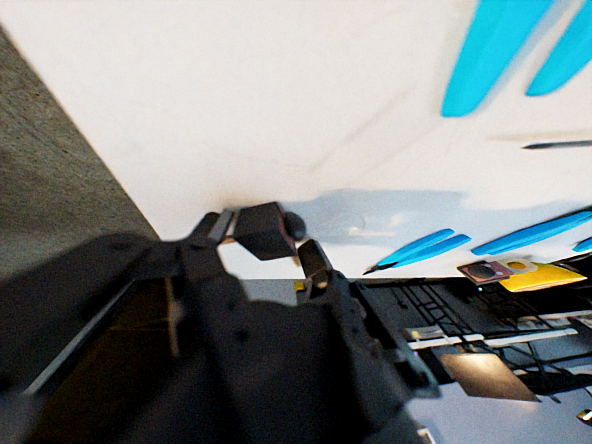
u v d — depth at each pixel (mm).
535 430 1302
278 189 85
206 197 85
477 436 1241
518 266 223
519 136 72
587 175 97
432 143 71
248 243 75
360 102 56
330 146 68
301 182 82
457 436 1230
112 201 699
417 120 63
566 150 81
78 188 632
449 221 127
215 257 53
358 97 55
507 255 212
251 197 88
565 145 66
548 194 110
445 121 64
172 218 96
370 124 62
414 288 2413
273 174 77
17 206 677
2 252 931
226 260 150
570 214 136
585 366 1748
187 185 78
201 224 70
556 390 1222
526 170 90
